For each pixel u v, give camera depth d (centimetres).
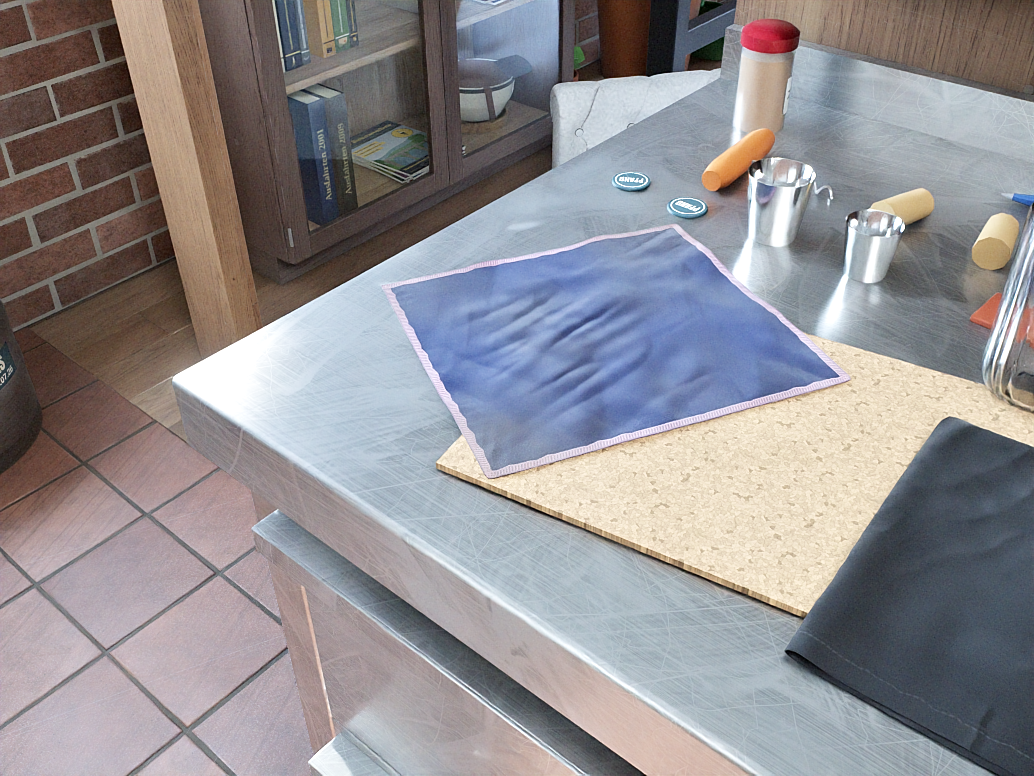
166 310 225.6
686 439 51.9
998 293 62.5
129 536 171.0
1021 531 46.0
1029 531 46.0
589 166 78.1
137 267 236.9
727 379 55.6
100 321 222.4
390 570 50.2
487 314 61.8
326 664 71.5
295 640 73.4
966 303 62.5
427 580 48.0
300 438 53.1
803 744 38.6
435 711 62.6
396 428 53.6
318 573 56.7
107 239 227.9
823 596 42.7
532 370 56.5
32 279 217.8
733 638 42.6
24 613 158.2
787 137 81.9
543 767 48.9
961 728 38.8
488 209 72.8
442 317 61.6
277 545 58.4
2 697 146.1
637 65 317.4
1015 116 77.0
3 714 143.9
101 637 154.3
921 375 55.9
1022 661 40.4
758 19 88.6
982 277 64.8
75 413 197.2
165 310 225.6
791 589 44.0
